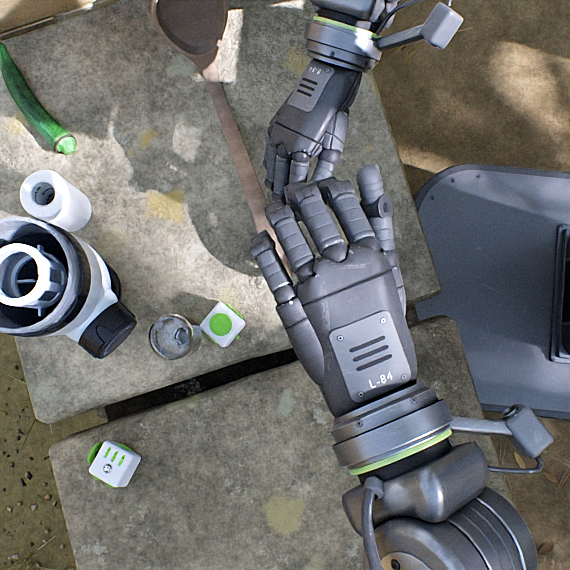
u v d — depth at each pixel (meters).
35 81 0.650
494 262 1.107
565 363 1.090
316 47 0.486
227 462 0.612
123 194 0.638
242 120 0.645
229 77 0.650
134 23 0.656
